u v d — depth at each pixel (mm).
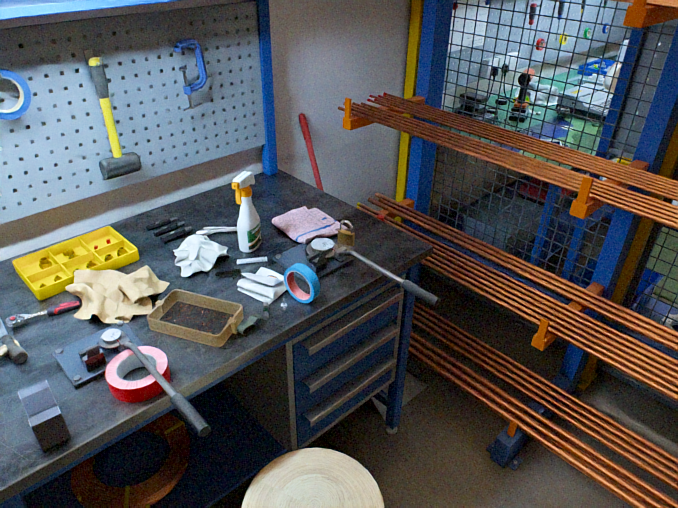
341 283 1349
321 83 1969
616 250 1693
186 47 1465
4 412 985
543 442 1749
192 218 1626
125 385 998
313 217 1607
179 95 1541
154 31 1413
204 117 1629
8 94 1237
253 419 1787
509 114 2435
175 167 1632
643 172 1447
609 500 1723
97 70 1305
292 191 1792
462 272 1812
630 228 1642
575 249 2123
